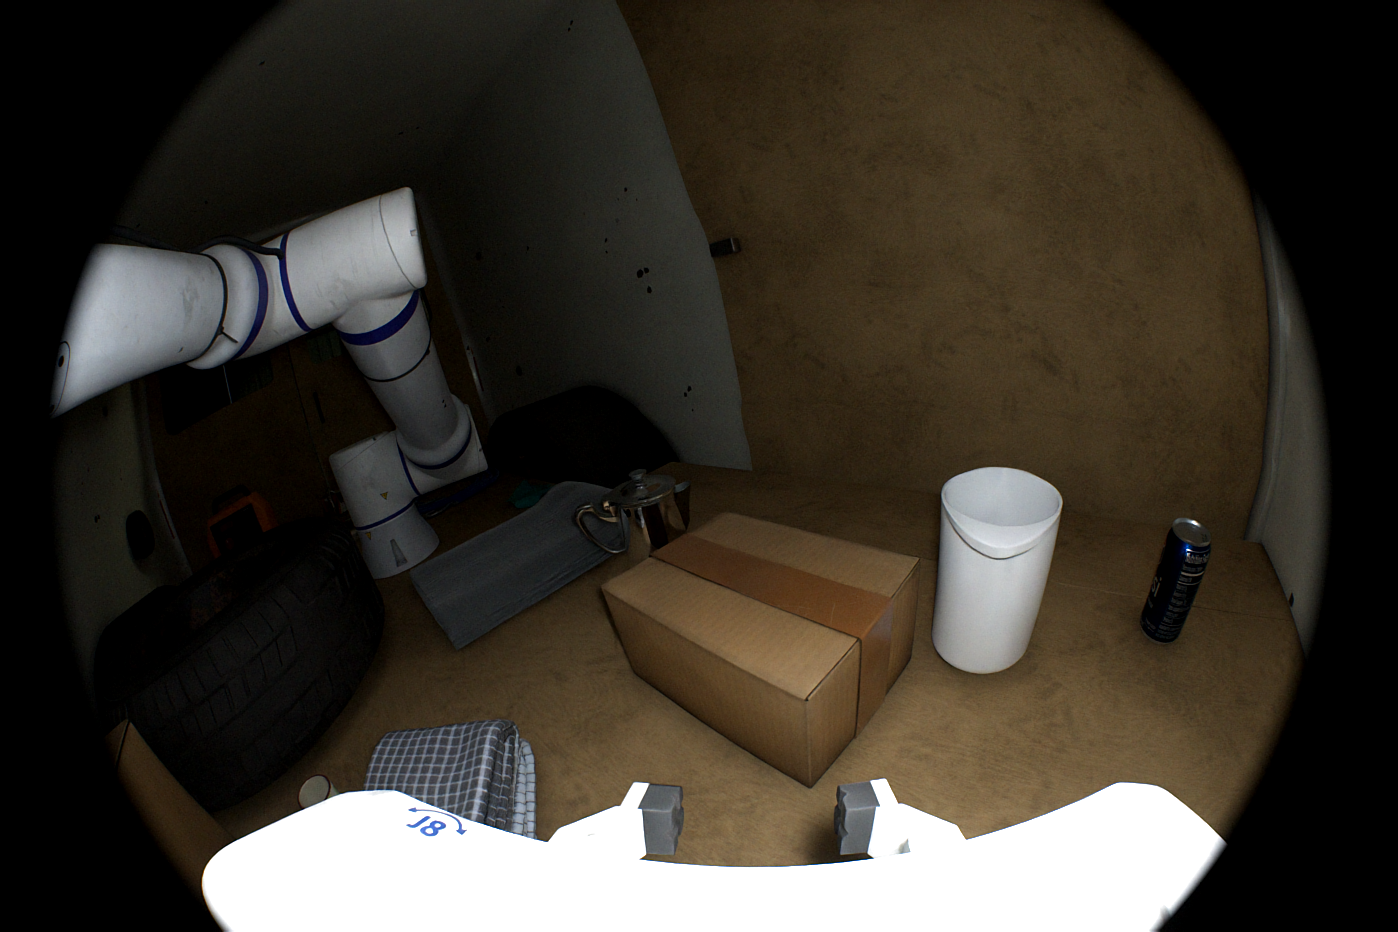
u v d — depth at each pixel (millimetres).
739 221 744
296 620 354
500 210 1207
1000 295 507
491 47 685
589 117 795
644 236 916
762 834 250
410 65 612
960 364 601
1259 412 210
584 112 793
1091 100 218
